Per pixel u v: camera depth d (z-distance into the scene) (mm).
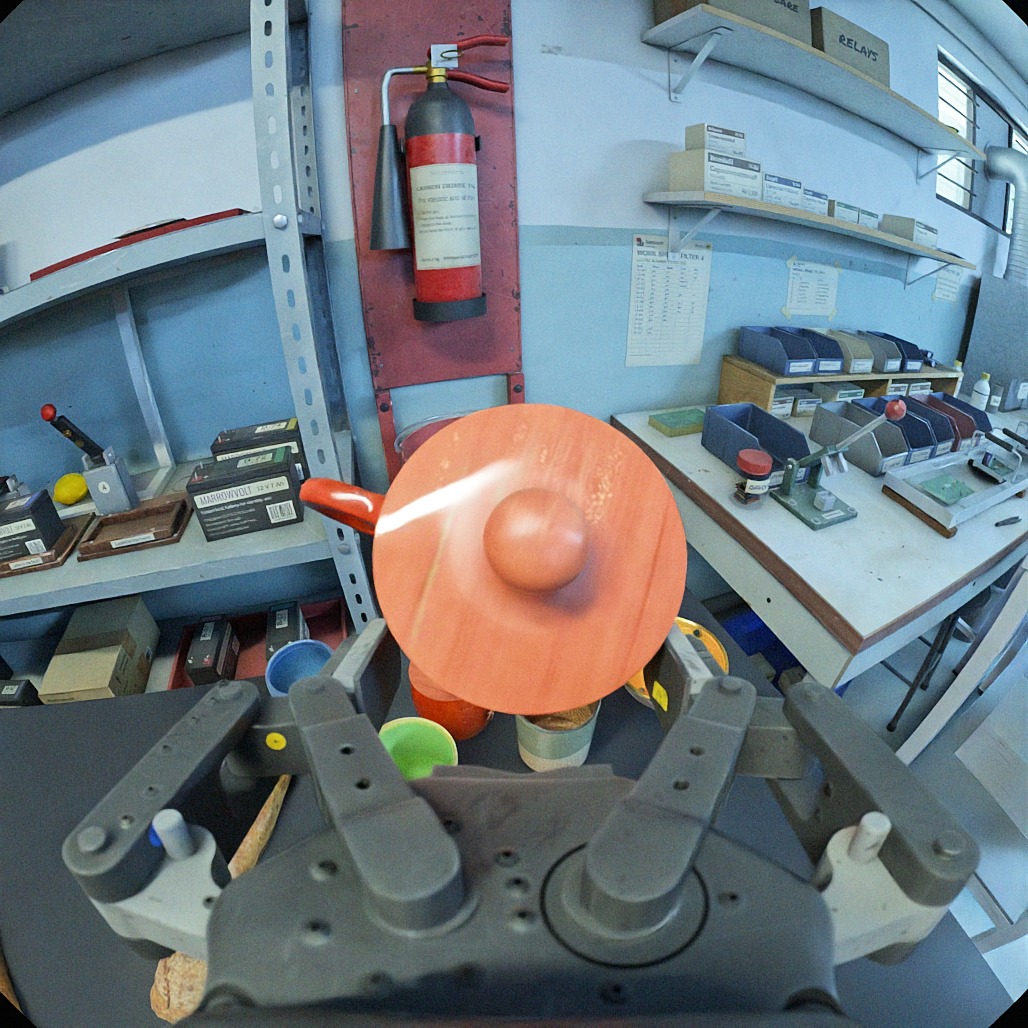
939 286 1209
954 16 648
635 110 760
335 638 980
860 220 853
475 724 451
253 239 416
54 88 393
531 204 822
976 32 678
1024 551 750
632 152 808
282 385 865
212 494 590
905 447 852
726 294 1030
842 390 1100
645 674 139
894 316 1215
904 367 1077
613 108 750
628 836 51
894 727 1115
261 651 941
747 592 750
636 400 1112
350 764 67
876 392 1125
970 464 884
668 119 782
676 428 997
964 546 632
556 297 935
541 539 96
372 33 564
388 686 128
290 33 529
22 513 520
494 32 613
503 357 958
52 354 662
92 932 237
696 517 868
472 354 937
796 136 848
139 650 850
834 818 65
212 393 826
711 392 1161
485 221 808
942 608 626
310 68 550
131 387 760
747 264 1002
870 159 913
